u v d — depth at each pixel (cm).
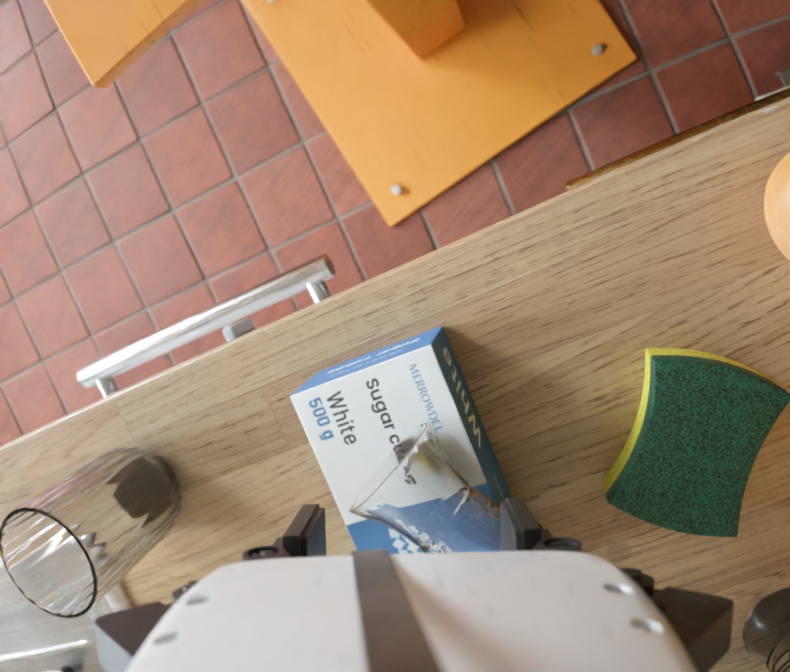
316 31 122.1
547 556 15.2
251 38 125.8
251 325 53.5
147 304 141.7
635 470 33.6
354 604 12.0
